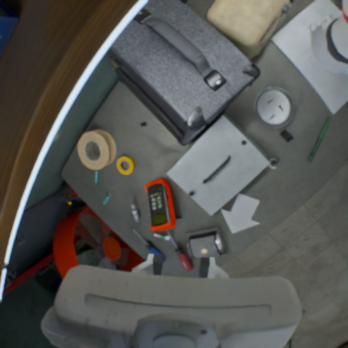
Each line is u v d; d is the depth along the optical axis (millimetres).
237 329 120
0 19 72
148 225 827
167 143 721
